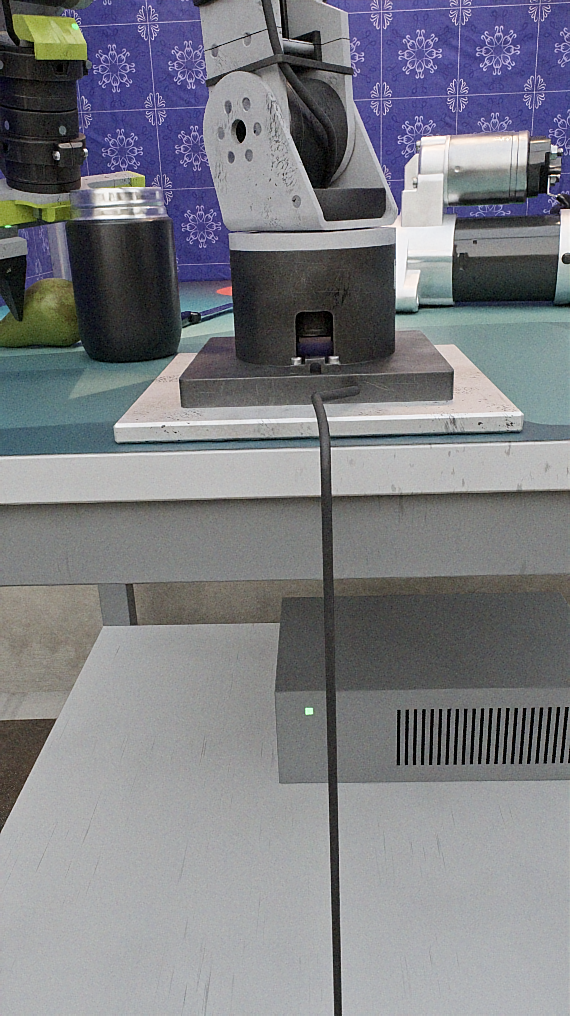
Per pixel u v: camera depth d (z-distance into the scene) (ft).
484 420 1.265
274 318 1.403
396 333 1.733
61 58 1.828
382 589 5.150
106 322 1.938
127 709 3.852
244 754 3.503
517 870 2.845
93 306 1.935
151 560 1.360
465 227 2.632
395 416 1.270
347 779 3.296
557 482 1.257
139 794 3.288
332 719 1.278
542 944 2.561
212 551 1.351
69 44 1.827
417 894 2.763
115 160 3.934
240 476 1.268
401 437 1.276
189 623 5.235
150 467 1.266
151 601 5.177
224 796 3.258
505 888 2.773
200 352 1.599
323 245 1.343
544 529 1.320
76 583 1.379
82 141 1.988
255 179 1.392
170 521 1.334
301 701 3.168
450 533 1.328
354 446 1.249
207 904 2.757
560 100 3.788
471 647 3.416
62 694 5.379
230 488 1.275
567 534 1.322
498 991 2.415
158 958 2.565
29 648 5.299
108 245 1.871
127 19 3.718
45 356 2.128
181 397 1.367
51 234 3.941
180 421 1.285
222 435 1.285
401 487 1.267
